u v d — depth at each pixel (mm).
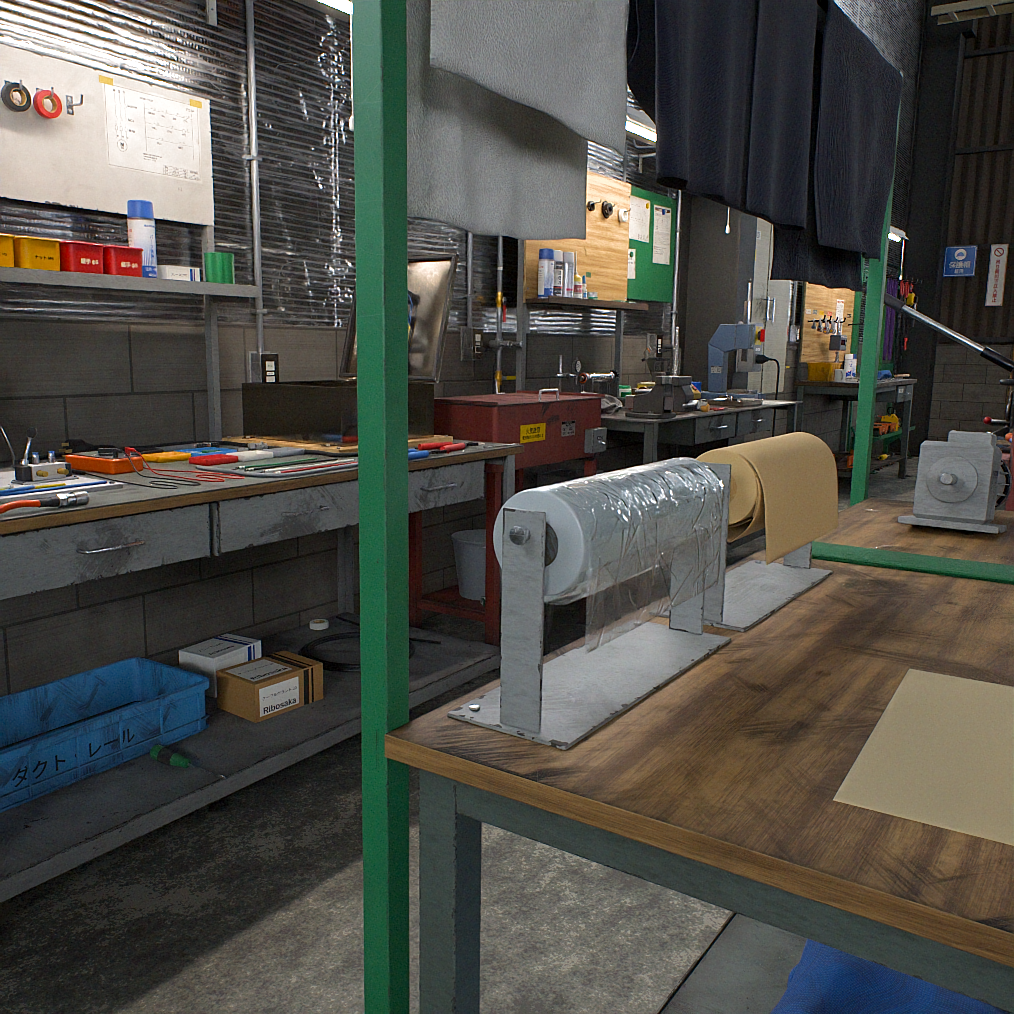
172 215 2713
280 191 3102
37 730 2338
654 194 5245
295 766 2598
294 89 3105
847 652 1063
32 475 1992
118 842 1946
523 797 747
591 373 4422
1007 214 9881
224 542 2079
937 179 9966
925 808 705
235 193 2957
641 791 725
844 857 636
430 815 835
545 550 816
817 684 961
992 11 8624
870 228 1925
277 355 3091
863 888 603
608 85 995
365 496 806
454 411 3311
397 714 839
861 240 1900
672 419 3887
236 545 2108
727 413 4552
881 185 1922
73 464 2277
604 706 882
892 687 955
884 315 8929
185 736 2356
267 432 2856
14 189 2342
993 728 856
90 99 2477
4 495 1833
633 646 1059
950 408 10343
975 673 1001
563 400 3551
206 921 1904
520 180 1004
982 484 1698
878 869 622
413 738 815
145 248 2512
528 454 3402
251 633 3205
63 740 2071
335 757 2658
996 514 1970
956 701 920
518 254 4116
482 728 838
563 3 902
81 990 1701
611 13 988
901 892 596
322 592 3464
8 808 1991
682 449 5896
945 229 10021
